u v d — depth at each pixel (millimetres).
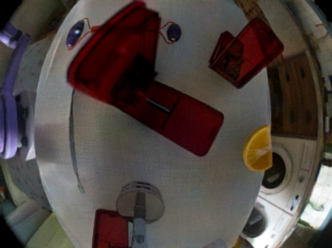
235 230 150
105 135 113
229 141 139
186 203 127
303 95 449
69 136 99
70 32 82
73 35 86
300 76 446
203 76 132
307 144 423
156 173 120
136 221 75
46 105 96
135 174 119
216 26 137
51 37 144
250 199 151
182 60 127
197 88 130
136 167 119
